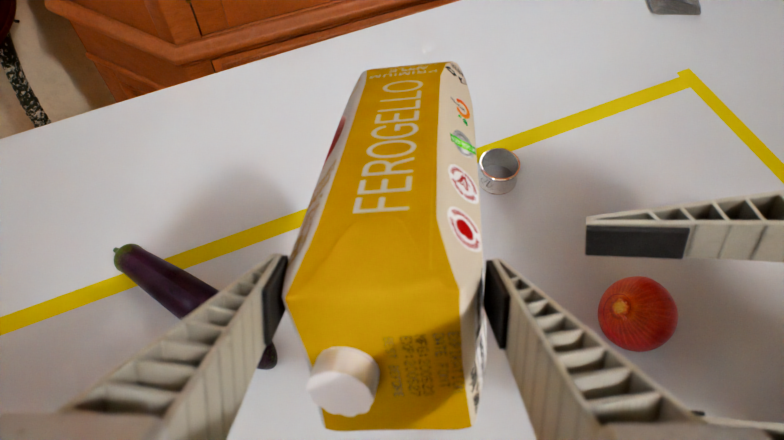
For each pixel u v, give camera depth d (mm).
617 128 717
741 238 185
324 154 700
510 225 644
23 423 86
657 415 109
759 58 782
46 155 703
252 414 538
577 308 591
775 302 593
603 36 806
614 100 742
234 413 135
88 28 1026
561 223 645
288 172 686
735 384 549
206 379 114
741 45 795
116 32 951
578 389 109
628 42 799
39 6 1285
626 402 106
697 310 589
